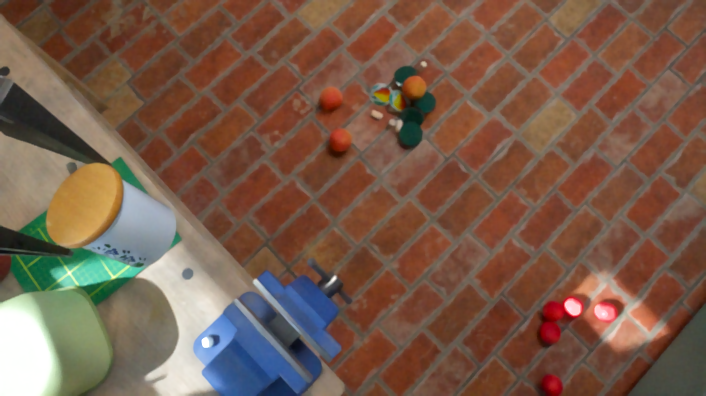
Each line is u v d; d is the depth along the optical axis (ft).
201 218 5.322
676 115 5.648
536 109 5.629
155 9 5.788
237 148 5.476
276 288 1.944
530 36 5.812
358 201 5.389
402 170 5.460
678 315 5.208
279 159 5.459
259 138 5.508
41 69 2.542
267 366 1.887
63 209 1.204
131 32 5.726
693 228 5.393
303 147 5.492
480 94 5.652
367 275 5.231
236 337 1.905
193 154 5.452
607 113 5.636
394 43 5.758
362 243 5.302
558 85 5.692
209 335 2.255
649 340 5.157
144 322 2.306
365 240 5.309
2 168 2.437
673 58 5.788
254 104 5.579
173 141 5.477
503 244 5.327
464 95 5.651
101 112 5.499
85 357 2.040
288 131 5.524
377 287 5.208
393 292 5.202
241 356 2.026
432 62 5.720
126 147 4.618
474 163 5.490
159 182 4.559
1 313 1.942
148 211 1.280
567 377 5.069
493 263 5.279
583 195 5.442
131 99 5.566
